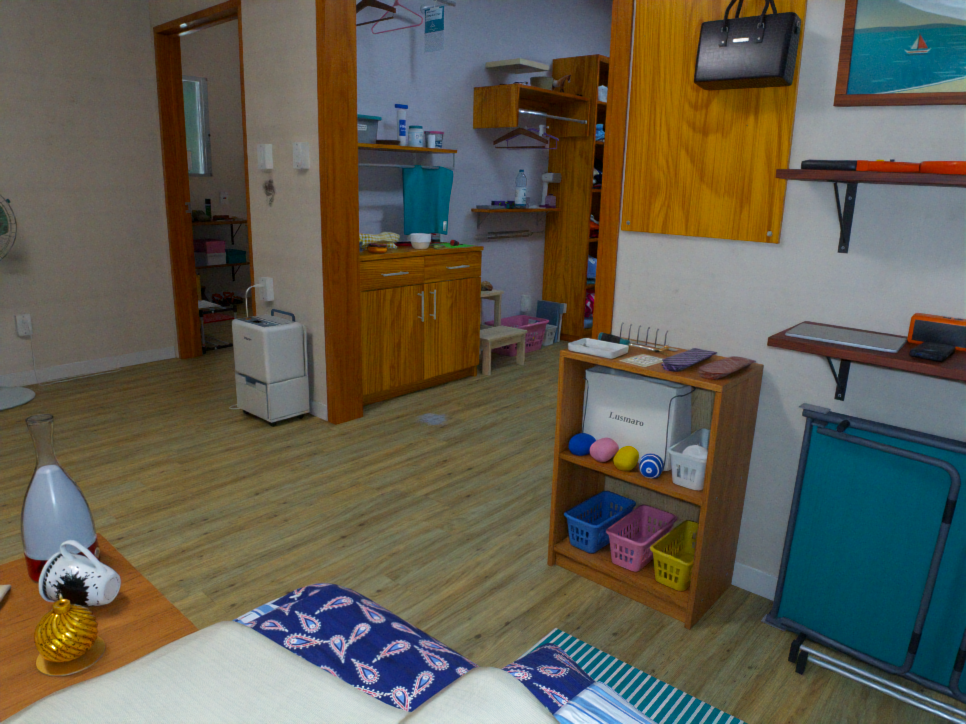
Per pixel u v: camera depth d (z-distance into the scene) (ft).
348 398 11.092
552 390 13.170
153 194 13.741
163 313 14.403
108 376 13.243
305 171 10.371
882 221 5.347
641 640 5.938
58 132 12.168
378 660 2.925
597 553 6.883
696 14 5.962
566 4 15.981
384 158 12.795
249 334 10.601
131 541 7.274
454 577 6.844
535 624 6.134
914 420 5.452
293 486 8.758
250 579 6.678
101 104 12.630
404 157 13.161
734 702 5.203
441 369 13.039
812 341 5.071
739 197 6.030
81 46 12.147
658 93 6.348
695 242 6.449
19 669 3.228
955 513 5.011
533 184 16.369
